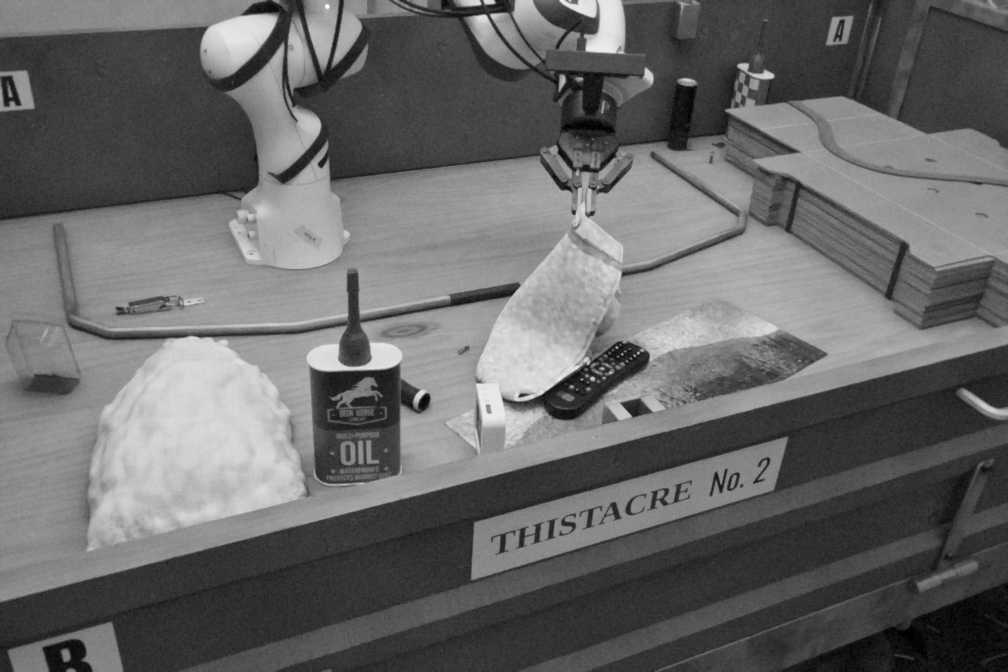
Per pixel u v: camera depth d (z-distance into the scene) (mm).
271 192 1518
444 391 1306
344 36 1440
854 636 1076
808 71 2237
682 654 940
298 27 1403
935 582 1060
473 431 1234
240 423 1094
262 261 1568
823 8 2162
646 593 883
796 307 1560
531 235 1723
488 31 1343
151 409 1078
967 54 2045
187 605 657
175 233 1647
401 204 1800
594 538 808
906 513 1011
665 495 819
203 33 1633
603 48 1315
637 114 2095
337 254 1607
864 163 1809
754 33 2117
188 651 679
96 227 1649
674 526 844
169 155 1714
